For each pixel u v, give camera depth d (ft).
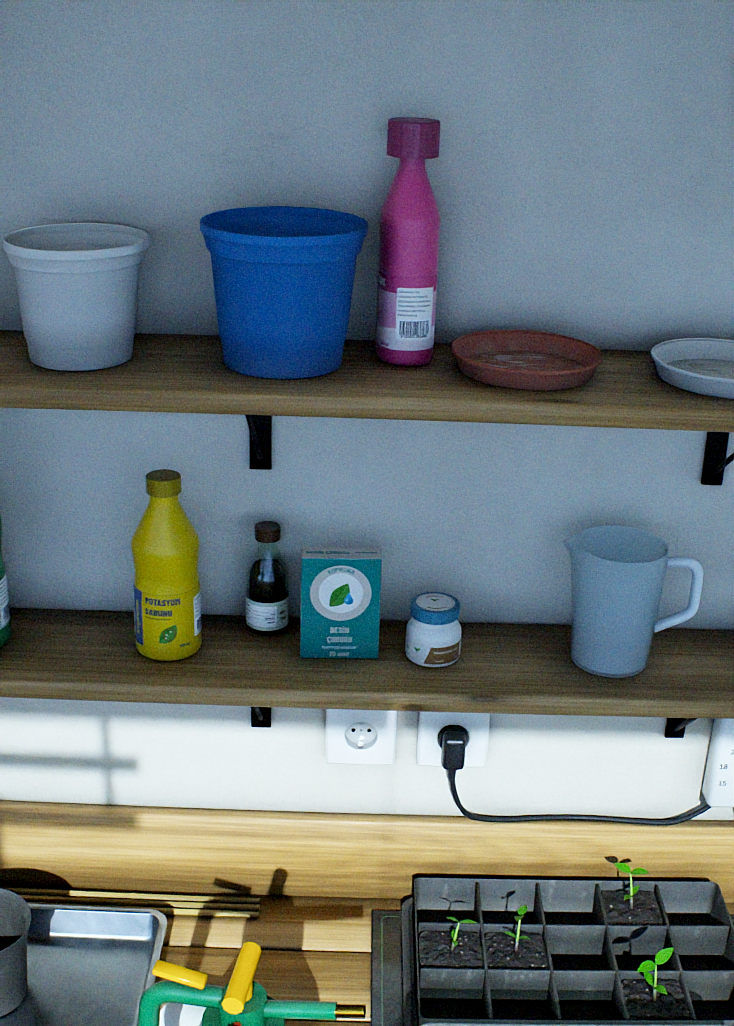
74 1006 4.714
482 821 5.220
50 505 4.748
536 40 4.124
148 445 4.661
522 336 4.414
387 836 5.250
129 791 5.247
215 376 4.046
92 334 3.992
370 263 4.411
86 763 5.192
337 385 4.006
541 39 4.123
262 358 4.005
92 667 4.510
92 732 5.134
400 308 4.133
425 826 5.232
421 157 3.999
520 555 4.848
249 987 3.665
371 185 4.306
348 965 5.007
